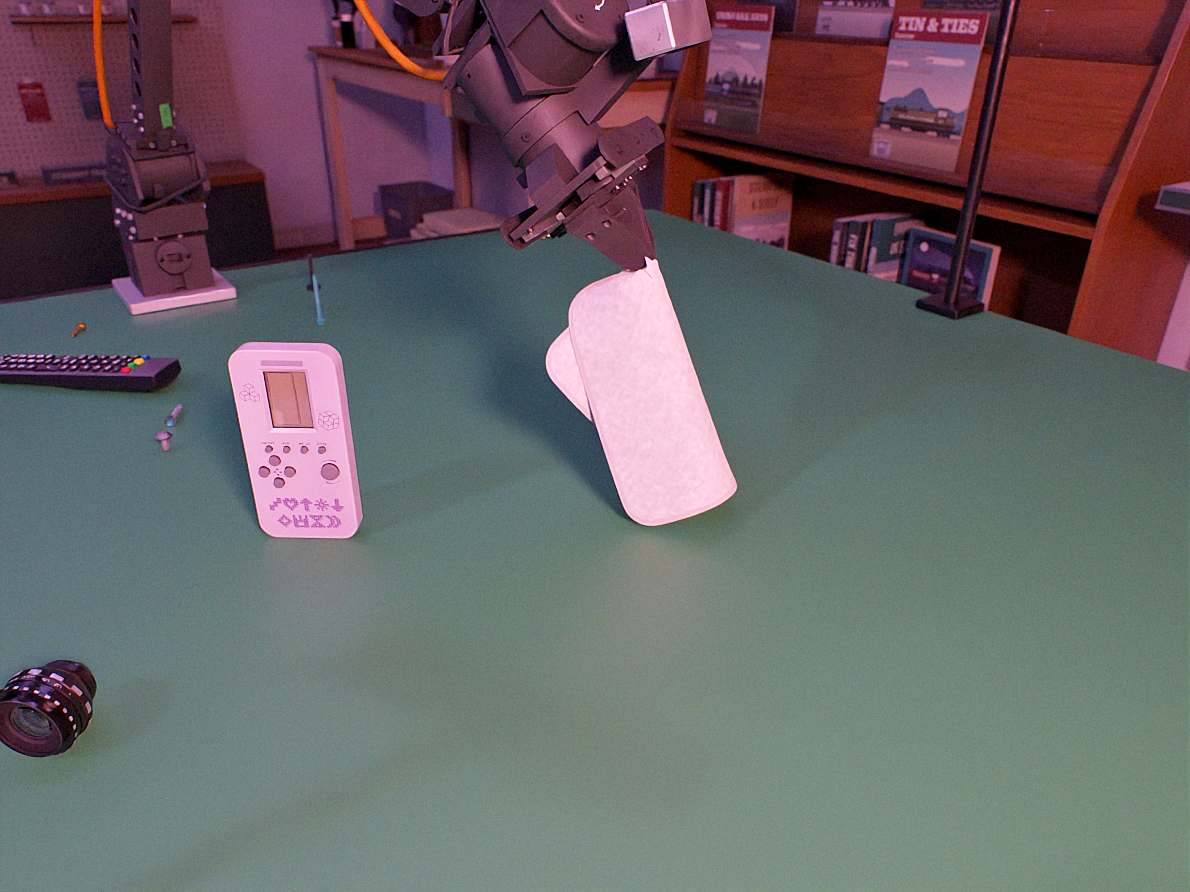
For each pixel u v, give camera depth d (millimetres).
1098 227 1427
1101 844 418
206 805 432
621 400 620
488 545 637
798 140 2013
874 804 437
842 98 1887
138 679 510
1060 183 1533
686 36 505
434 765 456
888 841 418
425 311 1095
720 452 648
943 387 902
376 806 433
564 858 408
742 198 2216
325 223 4282
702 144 2187
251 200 3756
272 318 1065
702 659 531
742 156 2078
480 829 422
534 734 476
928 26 1680
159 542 635
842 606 578
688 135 2310
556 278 1227
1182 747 473
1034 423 829
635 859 408
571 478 725
